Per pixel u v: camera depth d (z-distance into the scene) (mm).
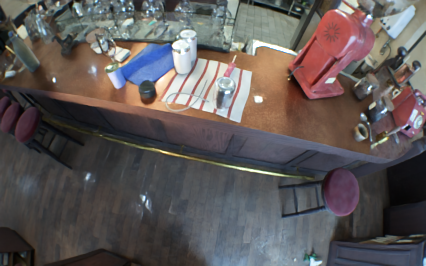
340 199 806
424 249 346
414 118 586
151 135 1367
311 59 585
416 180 1168
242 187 1472
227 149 1345
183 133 1212
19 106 803
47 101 1104
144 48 675
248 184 1490
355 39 378
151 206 1296
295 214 1185
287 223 1358
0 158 1052
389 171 1683
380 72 1017
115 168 1387
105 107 587
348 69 1547
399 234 1034
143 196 1322
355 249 911
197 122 581
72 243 978
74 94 531
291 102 632
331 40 454
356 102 714
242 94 613
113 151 1453
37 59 610
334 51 462
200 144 1352
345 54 439
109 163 1396
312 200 1476
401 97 666
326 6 1286
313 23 1676
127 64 573
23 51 434
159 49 637
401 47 868
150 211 1275
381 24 1067
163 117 587
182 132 1199
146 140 1496
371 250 753
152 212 1274
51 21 886
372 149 594
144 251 1110
